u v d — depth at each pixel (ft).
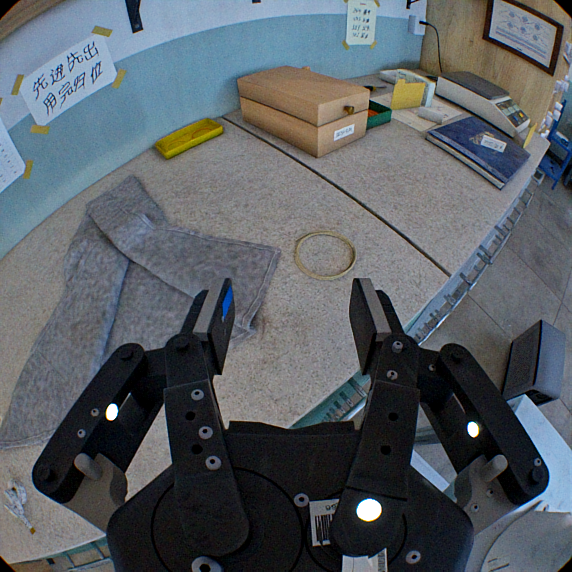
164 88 1.675
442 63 2.711
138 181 1.735
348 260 1.285
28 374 0.989
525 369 3.034
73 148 1.517
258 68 2.008
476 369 0.242
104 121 1.552
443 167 1.660
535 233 5.130
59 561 1.963
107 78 1.317
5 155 1.106
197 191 1.606
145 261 1.264
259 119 1.895
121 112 1.595
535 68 1.638
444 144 1.739
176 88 1.737
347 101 1.494
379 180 1.578
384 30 2.281
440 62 2.723
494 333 4.004
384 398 0.208
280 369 1.046
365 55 2.480
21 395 0.929
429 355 0.285
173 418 0.193
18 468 0.753
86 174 1.735
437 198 1.492
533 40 1.342
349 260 1.285
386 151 1.749
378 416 0.195
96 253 1.276
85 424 0.191
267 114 1.783
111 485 0.170
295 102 1.499
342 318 1.140
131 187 1.661
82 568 0.648
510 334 3.956
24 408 0.910
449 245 1.308
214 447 0.175
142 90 1.575
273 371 1.043
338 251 1.314
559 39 0.994
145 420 0.269
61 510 0.689
